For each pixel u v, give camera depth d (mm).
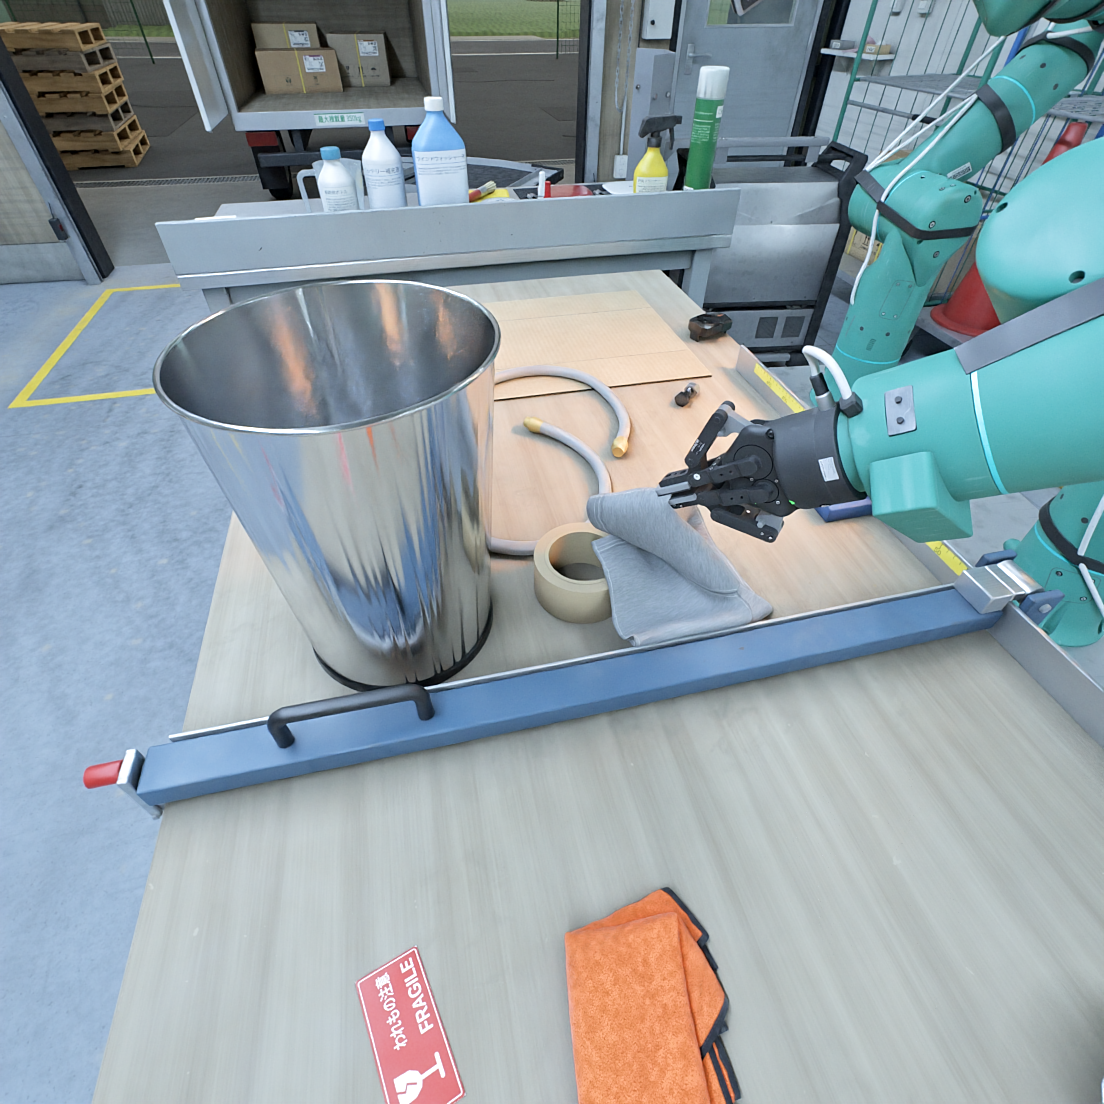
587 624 640
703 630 580
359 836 479
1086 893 452
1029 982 411
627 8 3290
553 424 926
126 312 3205
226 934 429
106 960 1081
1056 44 937
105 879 1177
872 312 1102
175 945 424
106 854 1211
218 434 359
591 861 467
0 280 3465
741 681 572
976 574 613
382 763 525
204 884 453
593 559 699
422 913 439
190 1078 373
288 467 366
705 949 420
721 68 1296
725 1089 363
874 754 532
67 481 2117
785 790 508
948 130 1001
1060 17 818
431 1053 381
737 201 1425
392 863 465
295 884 453
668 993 382
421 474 403
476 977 411
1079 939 430
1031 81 951
